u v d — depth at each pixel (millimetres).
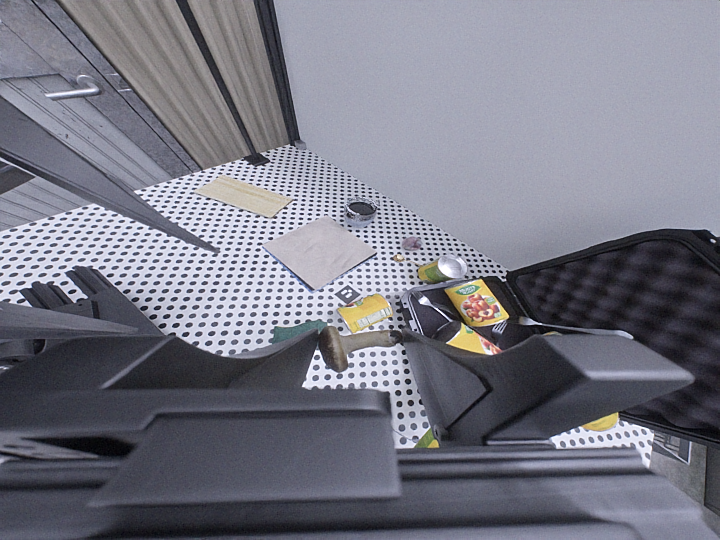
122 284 414
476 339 315
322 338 128
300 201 594
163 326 388
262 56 765
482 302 345
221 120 846
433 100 370
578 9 221
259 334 406
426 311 399
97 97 593
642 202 308
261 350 80
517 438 55
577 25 228
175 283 430
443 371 77
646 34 209
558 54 251
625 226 343
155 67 620
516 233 479
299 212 574
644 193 299
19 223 706
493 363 51
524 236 472
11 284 385
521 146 344
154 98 675
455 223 570
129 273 426
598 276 321
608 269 307
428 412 94
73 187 74
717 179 252
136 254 448
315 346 132
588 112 272
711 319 232
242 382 56
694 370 247
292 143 712
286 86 542
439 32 298
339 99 486
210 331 396
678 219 299
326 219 572
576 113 279
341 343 127
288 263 488
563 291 365
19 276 394
